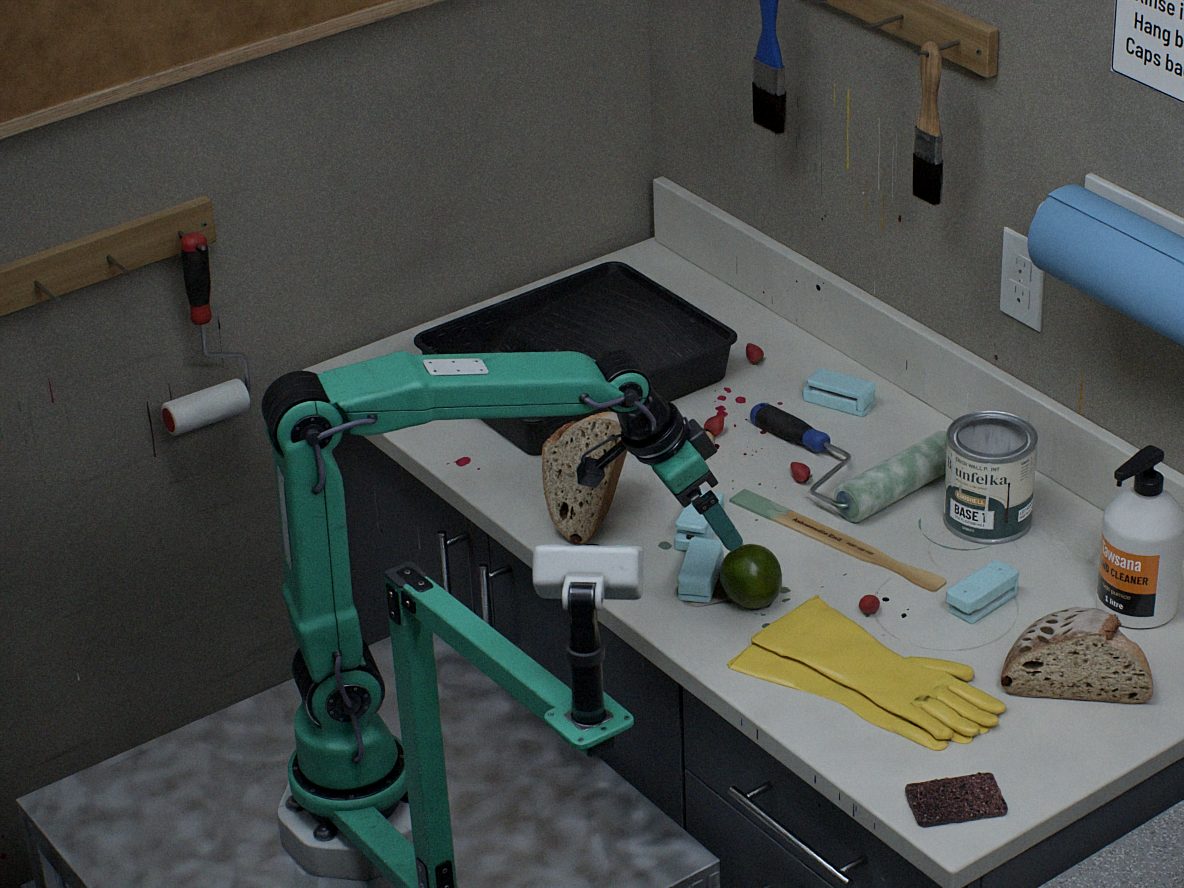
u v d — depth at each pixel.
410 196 3.430
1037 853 2.668
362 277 3.436
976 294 3.199
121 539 3.362
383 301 3.477
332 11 3.206
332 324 3.438
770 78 3.263
